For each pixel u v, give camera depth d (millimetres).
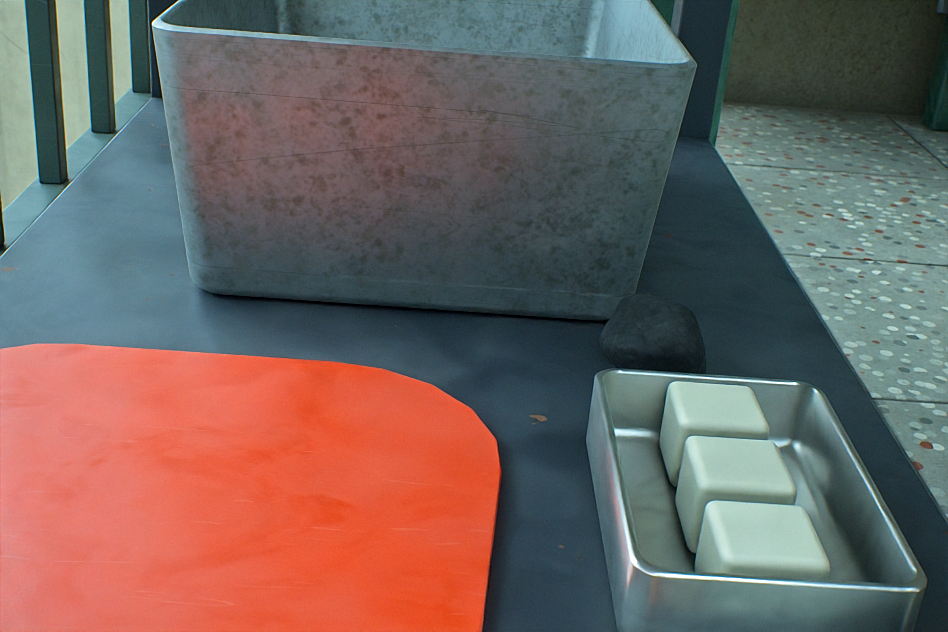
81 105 8405
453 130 442
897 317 901
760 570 299
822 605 295
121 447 367
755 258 567
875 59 1445
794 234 1051
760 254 573
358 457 372
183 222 468
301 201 458
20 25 8171
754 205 1116
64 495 341
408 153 447
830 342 488
